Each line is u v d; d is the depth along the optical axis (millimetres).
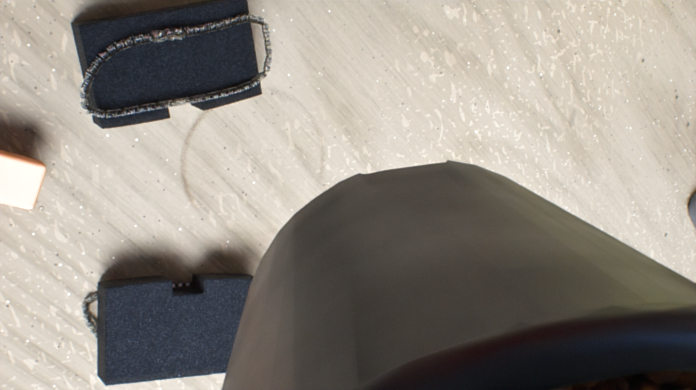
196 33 322
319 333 88
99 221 343
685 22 467
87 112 313
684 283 86
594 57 443
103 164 338
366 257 101
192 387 379
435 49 397
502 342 63
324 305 94
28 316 338
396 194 122
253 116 363
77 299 346
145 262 356
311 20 365
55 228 335
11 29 312
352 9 373
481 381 62
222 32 331
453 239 96
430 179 128
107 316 331
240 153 364
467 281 83
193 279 362
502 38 413
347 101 382
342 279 98
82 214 339
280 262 124
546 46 427
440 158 413
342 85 379
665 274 88
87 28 308
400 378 64
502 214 105
